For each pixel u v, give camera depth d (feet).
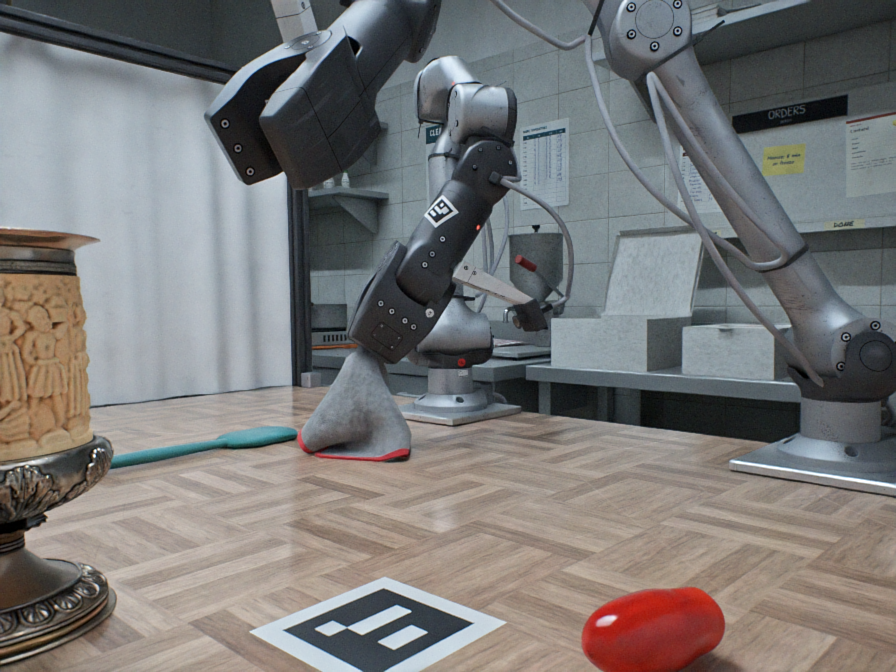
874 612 1.266
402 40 2.118
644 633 0.989
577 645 1.146
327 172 1.825
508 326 8.937
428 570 1.463
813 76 6.571
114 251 3.913
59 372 1.204
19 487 1.117
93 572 1.338
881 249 6.278
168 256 4.160
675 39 2.117
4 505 1.119
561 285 8.472
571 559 1.516
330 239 11.326
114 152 3.890
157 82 4.078
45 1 11.301
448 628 1.205
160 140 4.102
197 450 2.580
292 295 4.613
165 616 1.274
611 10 2.251
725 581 1.398
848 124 6.348
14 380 1.142
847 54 6.387
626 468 2.312
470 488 2.087
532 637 1.173
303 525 1.766
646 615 1.008
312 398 4.049
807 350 2.224
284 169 1.778
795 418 6.808
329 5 11.042
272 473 2.301
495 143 2.687
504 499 1.970
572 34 8.213
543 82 8.504
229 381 4.427
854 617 1.246
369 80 1.970
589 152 8.135
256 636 1.191
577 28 8.166
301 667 1.089
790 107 6.653
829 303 2.180
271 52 1.908
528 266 6.848
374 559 1.529
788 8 5.842
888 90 6.145
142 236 4.010
